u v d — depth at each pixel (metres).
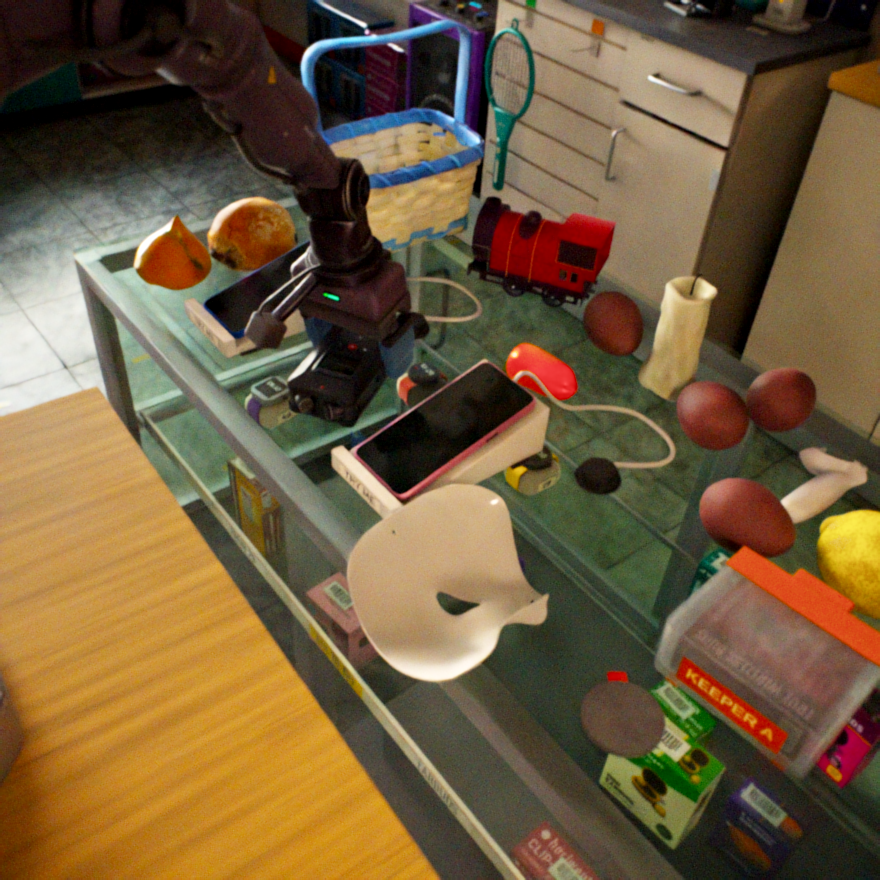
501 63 2.578
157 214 3.056
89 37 0.438
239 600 0.646
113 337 1.101
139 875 0.499
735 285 2.453
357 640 1.119
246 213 1.001
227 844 0.515
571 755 1.091
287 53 4.282
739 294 2.498
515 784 1.058
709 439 0.807
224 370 2.434
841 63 2.164
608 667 1.191
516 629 1.228
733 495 0.712
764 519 0.702
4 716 0.524
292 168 0.677
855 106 1.849
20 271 2.732
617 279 2.509
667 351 0.863
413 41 2.907
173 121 3.643
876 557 0.660
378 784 1.047
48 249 2.839
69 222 2.975
